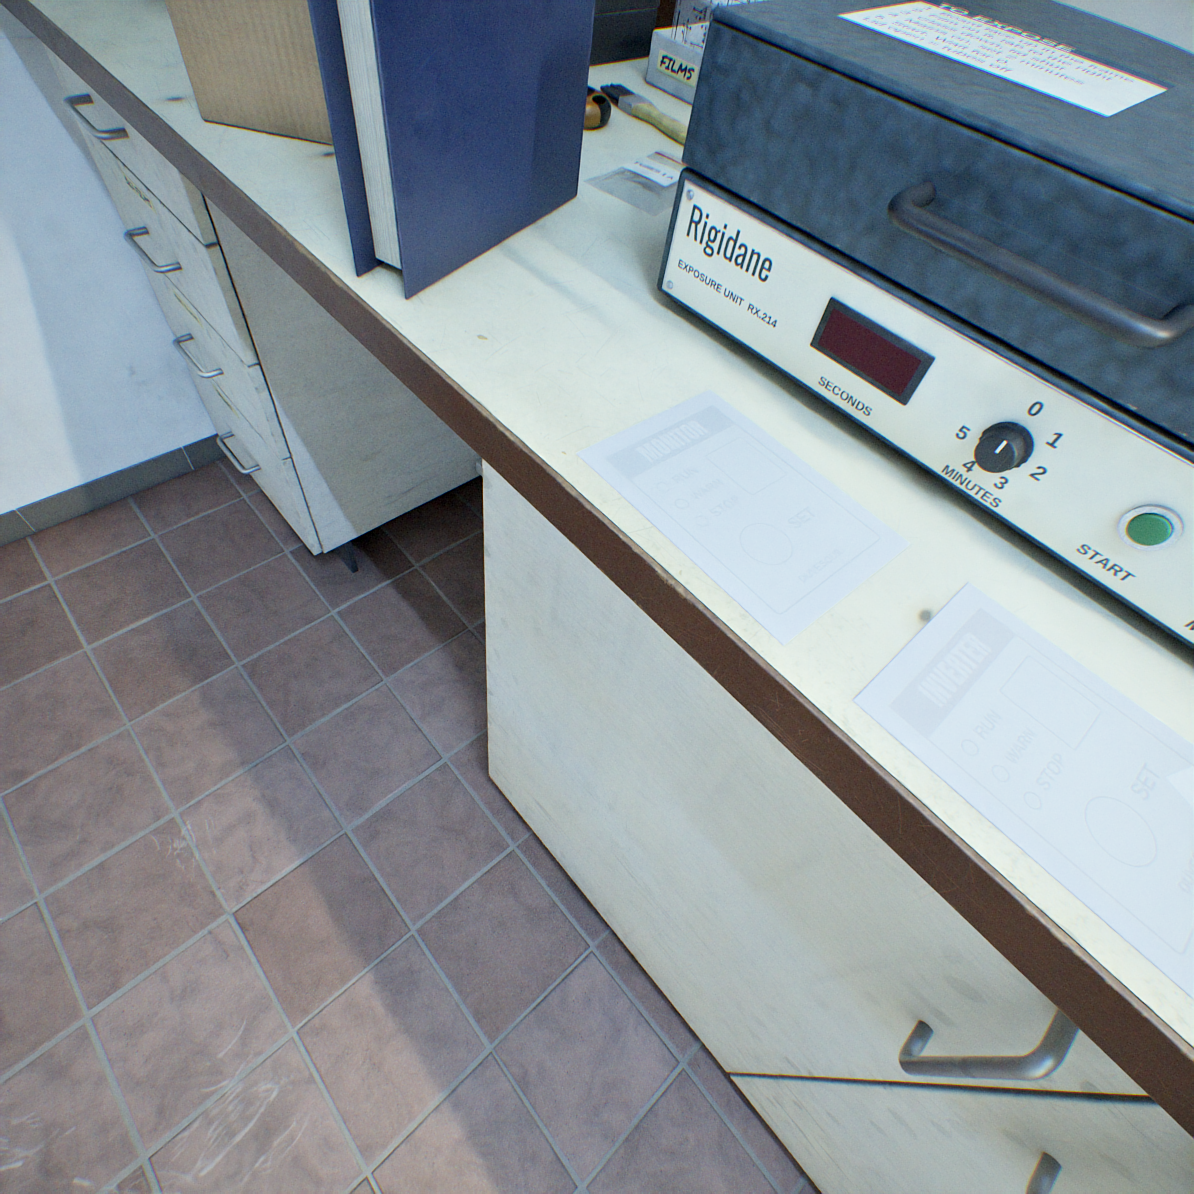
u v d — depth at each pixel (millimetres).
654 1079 940
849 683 288
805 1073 641
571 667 579
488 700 840
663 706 484
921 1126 505
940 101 278
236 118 538
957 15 373
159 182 802
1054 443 308
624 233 511
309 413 1052
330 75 347
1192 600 298
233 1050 909
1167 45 401
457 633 1340
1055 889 245
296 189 496
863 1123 591
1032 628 318
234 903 1013
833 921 451
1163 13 509
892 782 263
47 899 990
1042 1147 395
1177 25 506
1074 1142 368
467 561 1449
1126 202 250
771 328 393
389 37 319
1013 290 291
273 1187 834
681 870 623
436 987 978
